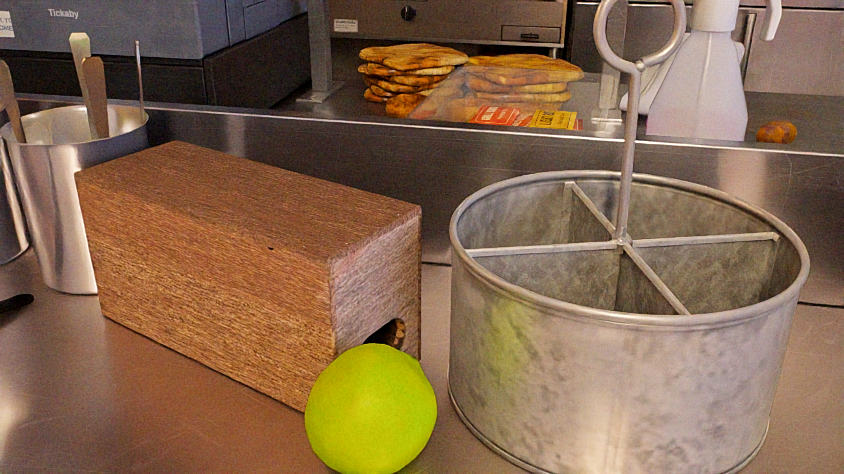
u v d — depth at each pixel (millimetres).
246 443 439
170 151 557
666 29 2271
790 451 433
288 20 1123
